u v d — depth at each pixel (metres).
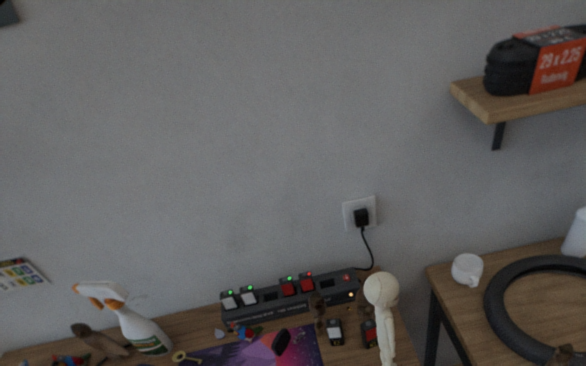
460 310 0.933
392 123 0.724
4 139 0.608
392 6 0.583
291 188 0.784
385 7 0.582
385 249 0.977
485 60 0.673
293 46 0.595
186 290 0.935
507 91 0.605
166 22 0.541
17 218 0.709
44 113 0.593
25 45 0.525
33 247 0.759
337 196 0.823
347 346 0.835
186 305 0.974
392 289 0.556
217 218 0.800
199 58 0.581
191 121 0.645
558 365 0.695
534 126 0.794
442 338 1.376
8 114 0.583
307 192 0.799
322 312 0.791
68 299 0.876
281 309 0.882
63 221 0.731
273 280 0.975
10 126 0.596
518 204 0.954
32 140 0.617
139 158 0.673
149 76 0.585
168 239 0.812
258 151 0.709
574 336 0.850
